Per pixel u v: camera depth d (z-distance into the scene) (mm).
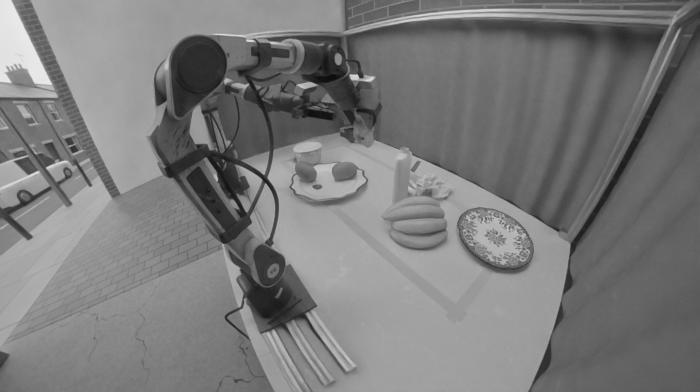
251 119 1012
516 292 360
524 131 531
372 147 1118
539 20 303
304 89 475
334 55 298
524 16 322
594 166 350
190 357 708
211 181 191
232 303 1066
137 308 858
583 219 390
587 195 387
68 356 425
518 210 618
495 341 279
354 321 361
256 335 325
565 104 366
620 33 171
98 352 524
